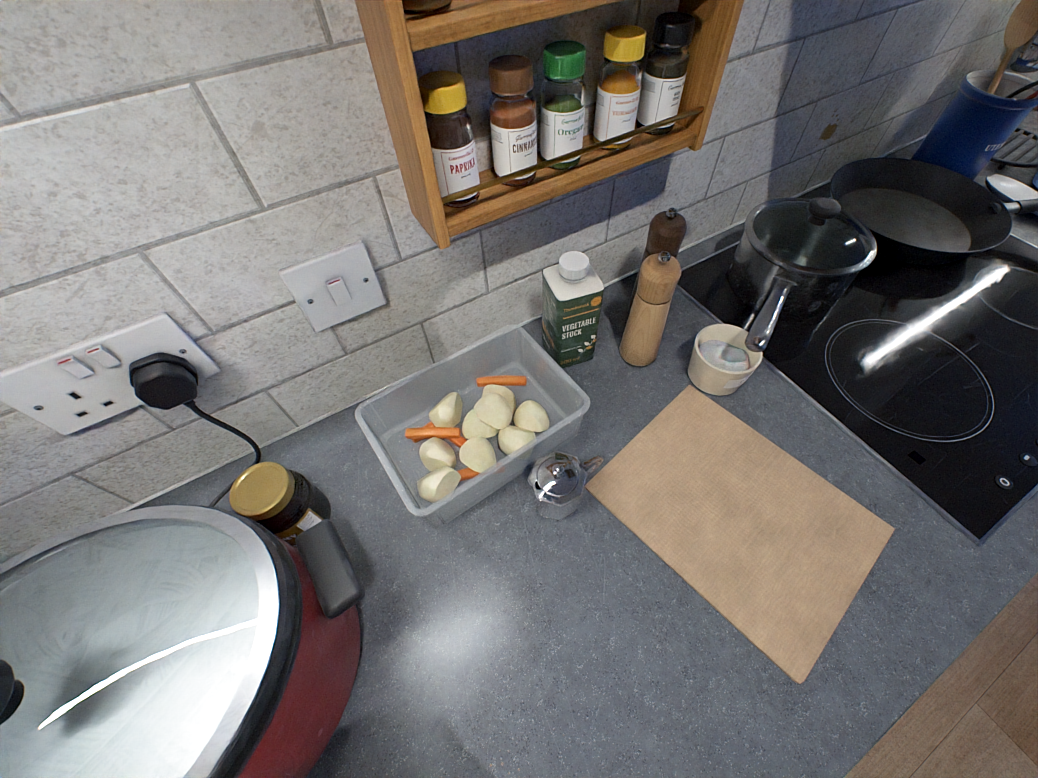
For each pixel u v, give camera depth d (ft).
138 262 1.201
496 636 1.494
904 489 1.754
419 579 1.600
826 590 1.541
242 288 1.400
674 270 1.698
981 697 3.790
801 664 1.420
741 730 1.339
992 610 1.508
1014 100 2.462
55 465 1.483
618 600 1.549
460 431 1.864
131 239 1.156
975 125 2.616
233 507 1.431
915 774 3.518
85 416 1.392
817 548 1.621
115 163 1.037
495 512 1.734
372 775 1.297
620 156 1.586
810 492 1.741
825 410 1.943
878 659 1.435
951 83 2.921
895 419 1.911
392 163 1.374
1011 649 3.983
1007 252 2.504
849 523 1.670
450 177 1.334
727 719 1.355
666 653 1.456
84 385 1.324
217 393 1.620
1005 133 2.610
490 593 1.570
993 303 2.284
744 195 2.550
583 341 2.001
